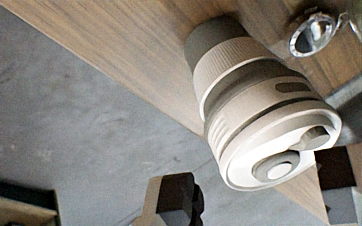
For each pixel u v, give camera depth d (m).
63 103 1.622
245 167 0.277
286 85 0.263
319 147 0.284
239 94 0.266
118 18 0.302
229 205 2.927
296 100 0.257
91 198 2.210
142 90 0.368
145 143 2.013
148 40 0.328
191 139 2.130
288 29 0.368
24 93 1.516
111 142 1.912
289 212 3.479
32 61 1.424
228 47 0.302
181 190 0.131
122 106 1.756
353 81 0.478
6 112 1.553
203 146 2.222
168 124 1.965
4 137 1.646
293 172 0.312
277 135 0.246
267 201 3.124
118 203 2.351
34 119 1.631
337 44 0.420
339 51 0.430
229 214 3.049
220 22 0.328
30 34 1.344
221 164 0.269
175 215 0.127
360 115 0.890
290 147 0.266
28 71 1.449
